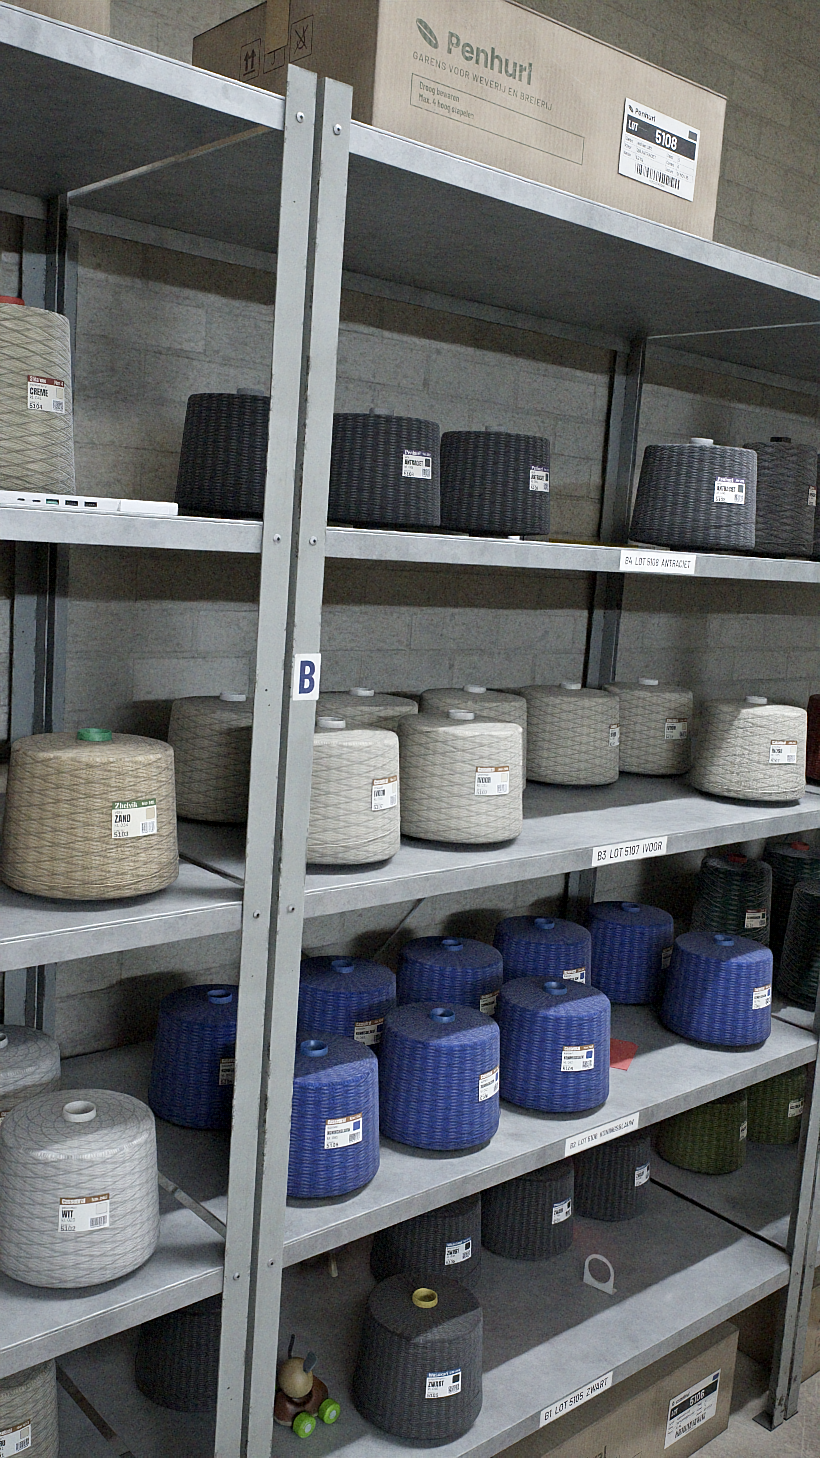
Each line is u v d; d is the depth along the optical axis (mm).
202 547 1259
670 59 2477
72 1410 1777
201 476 1605
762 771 2055
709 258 1692
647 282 1960
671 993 2185
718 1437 2284
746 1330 2520
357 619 2189
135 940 1279
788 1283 2308
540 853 1659
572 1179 2250
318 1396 1791
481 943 2115
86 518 1175
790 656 3071
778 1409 2313
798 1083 2710
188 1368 1765
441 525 1916
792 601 3040
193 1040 1700
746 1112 2600
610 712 2099
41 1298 1337
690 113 1676
